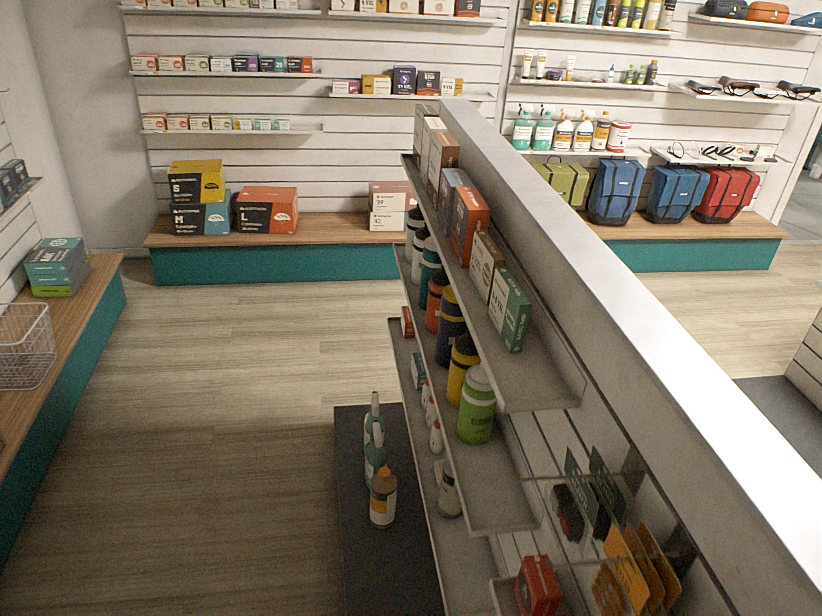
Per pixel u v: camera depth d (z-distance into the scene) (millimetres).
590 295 762
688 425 560
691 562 564
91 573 1731
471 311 1012
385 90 2963
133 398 2403
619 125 3279
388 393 2539
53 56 2728
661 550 619
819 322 2422
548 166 3298
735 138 3577
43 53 2712
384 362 2722
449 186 1200
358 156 3266
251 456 2183
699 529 553
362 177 3343
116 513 1923
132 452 2155
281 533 1908
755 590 476
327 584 1765
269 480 2092
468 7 2816
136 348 2688
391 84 3061
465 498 1035
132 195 3199
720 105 3429
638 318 708
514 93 3196
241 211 3055
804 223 4597
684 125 3481
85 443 2174
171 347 2713
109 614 1629
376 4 2733
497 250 1007
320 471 2144
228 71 2777
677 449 588
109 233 3306
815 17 3043
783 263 3923
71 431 2220
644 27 3026
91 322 2524
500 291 937
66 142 2973
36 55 2711
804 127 3628
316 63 2938
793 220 4634
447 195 1221
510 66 3111
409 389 1729
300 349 2765
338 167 3285
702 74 3296
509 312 904
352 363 2700
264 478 2098
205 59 2721
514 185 1076
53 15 2626
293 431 2308
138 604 1662
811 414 2403
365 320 3008
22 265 2544
